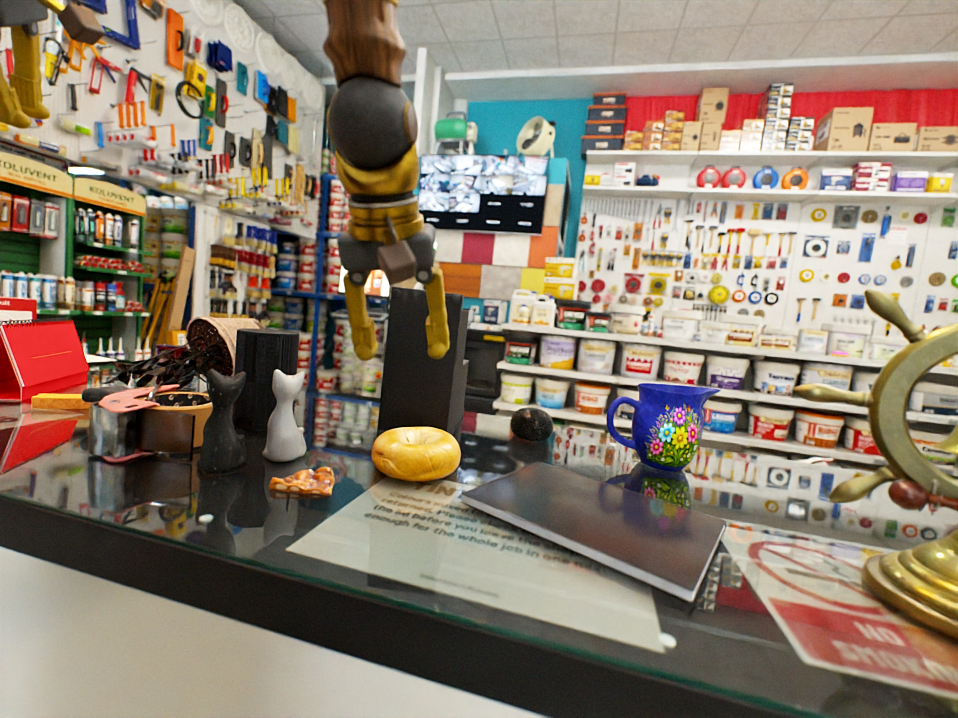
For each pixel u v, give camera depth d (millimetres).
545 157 4584
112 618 404
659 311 5476
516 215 4735
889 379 371
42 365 725
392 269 329
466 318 710
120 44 3224
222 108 4088
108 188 3208
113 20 3161
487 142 5978
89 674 416
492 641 281
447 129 5096
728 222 5231
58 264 3062
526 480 520
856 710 256
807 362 3265
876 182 4594
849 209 4918
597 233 5602
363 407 898
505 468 614
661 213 5407
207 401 598
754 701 255
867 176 4610
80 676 419
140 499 424
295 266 6236
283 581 319
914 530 534
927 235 4761
